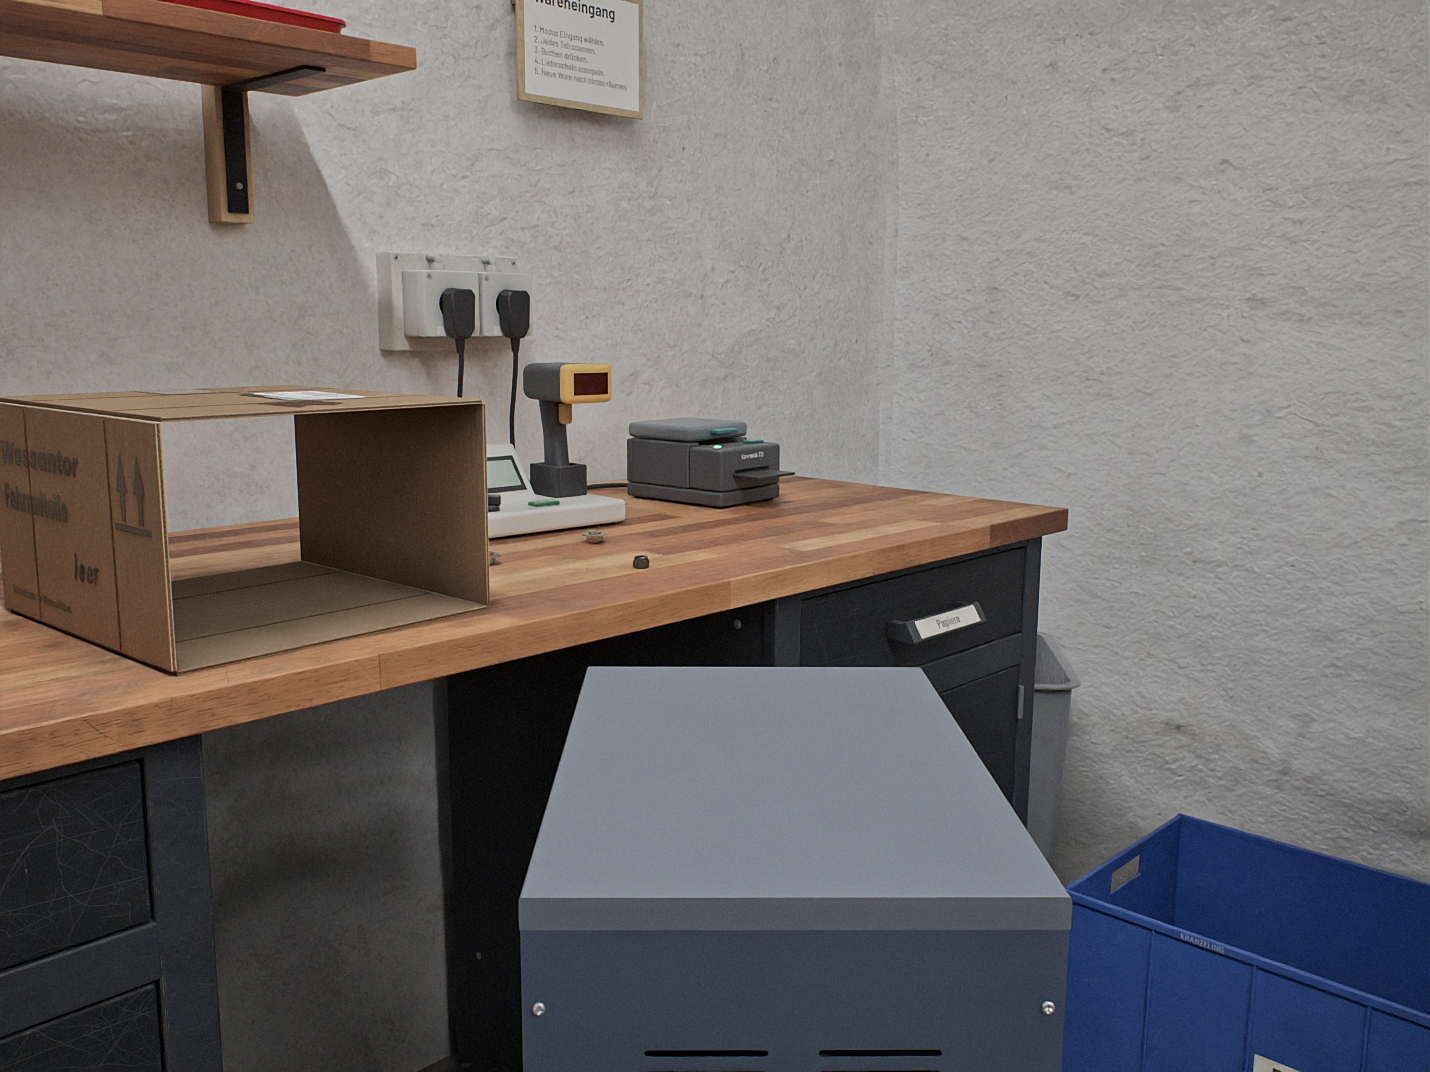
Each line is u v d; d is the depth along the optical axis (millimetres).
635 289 1951
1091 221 2098
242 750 1578
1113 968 1721
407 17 1614
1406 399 1796
